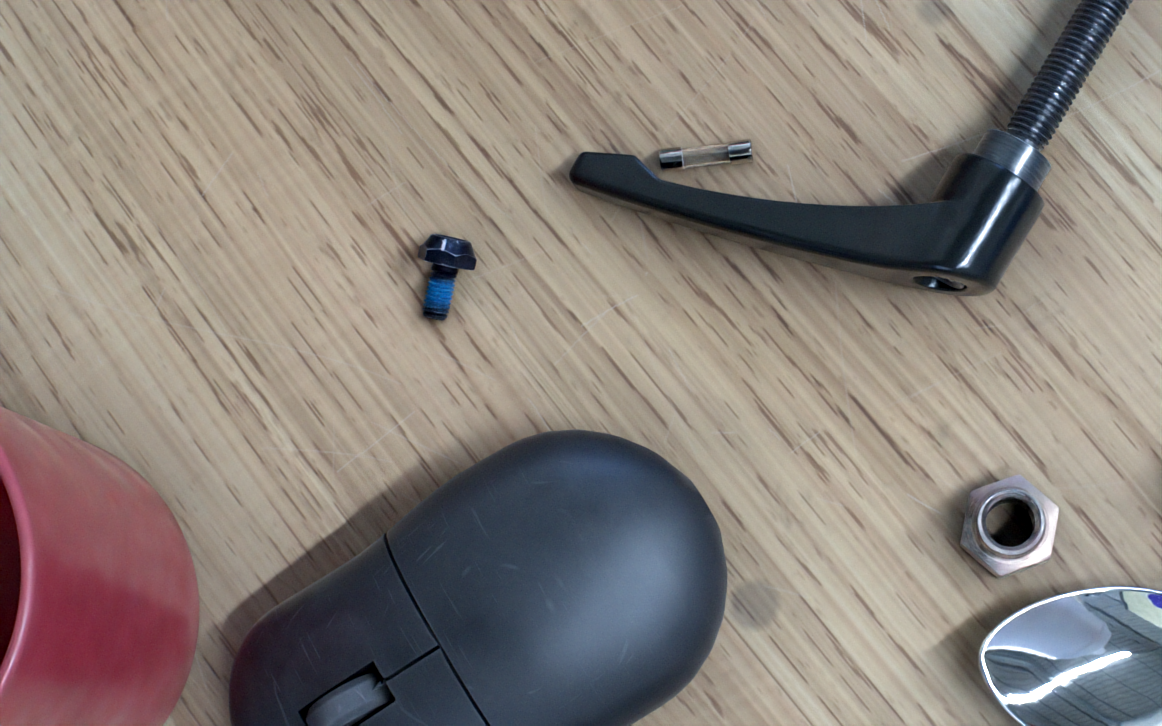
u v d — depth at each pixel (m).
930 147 0.478
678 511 0.437
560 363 0.470
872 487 0.464
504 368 0.470
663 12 0.485
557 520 0.427
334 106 0.482
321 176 0.479
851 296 0.472
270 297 0.474
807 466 0.465
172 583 0.443
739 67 0.482
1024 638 0.447
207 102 0.483
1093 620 0.451
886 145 0.478
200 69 0.485
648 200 0.465
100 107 0.484
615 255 0.474
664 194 0.464
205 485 0.466
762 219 0.460
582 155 0.469
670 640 0.430
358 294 0.474
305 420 0.469
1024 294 0.471
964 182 0.454
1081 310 0.470
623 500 0.432
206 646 0.459
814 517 0.463
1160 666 0.452
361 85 0.483
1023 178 0.457
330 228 0.477
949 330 0.470
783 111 0.480
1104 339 0.469
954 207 0.453
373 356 0.471
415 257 0.475
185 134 0.482
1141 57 0.481
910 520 0.462
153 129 0.482
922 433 0.466
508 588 0.423
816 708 0.455
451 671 0.421
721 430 0.467
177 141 0.482
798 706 0.455
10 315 0.474
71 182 0.480
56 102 0.484
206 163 0.480
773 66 0.482
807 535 0.462
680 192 0.464
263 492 0.466
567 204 0.477
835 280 0.472
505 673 0.421
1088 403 0.466
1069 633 0.450
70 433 0.469
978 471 0.464
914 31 0.483
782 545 0.462
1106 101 0.479
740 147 0.473
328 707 0.420
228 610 0.461
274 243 0.476
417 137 0.481
